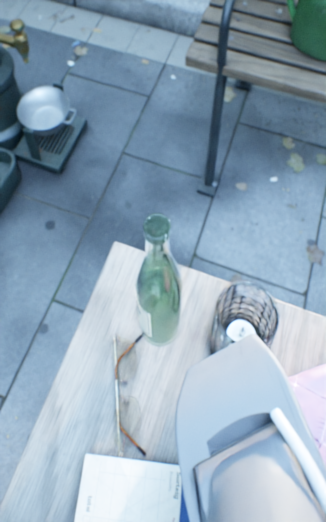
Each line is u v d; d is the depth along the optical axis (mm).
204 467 272
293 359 608
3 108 1731
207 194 1712
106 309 644
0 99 1702
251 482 229
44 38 2172
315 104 1949
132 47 2135
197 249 1607
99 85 2014
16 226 1655
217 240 1624
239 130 1881
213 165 1656
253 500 215
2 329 1464
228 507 221
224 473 253
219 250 1604
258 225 1655
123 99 1971
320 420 444
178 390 589
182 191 1730
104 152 1825
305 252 1599
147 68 2067
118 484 526
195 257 1593
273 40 1446
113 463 537
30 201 1709
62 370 602
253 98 1971
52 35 2183
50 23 2224
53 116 1794
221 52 1333
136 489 524
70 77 2040
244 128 1887
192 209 1689
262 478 230
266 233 1638
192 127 1890
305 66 1375
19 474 542
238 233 1638
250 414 282
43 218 1672
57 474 542
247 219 1667
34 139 1680
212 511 237
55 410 577
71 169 1783
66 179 1760
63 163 1770
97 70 2061
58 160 1764
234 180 1755
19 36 1503
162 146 1839
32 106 1781
